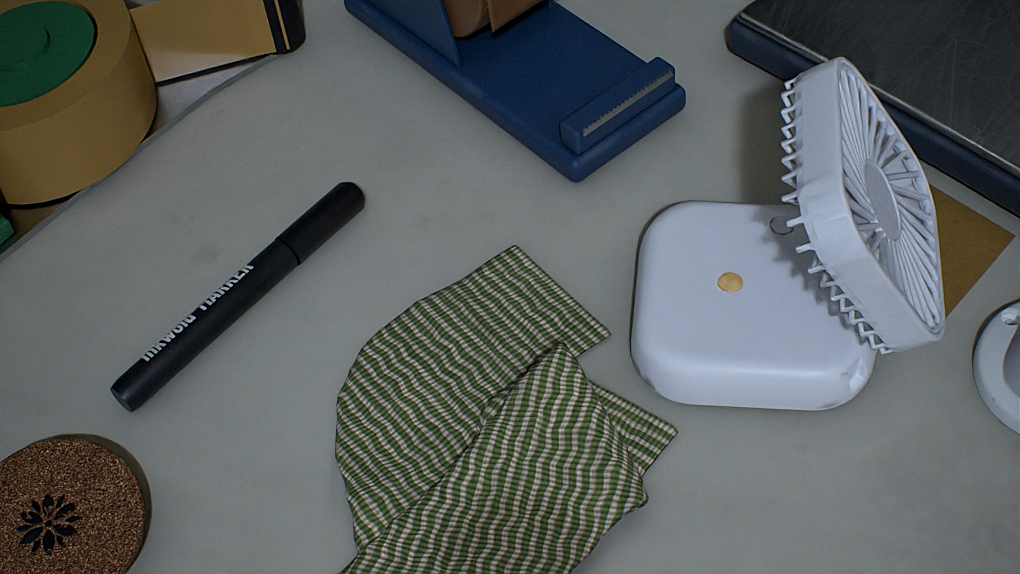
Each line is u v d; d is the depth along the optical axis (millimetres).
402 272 576
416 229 590
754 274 529
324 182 613
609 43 631
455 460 506
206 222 604
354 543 496
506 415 509
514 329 548
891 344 474
